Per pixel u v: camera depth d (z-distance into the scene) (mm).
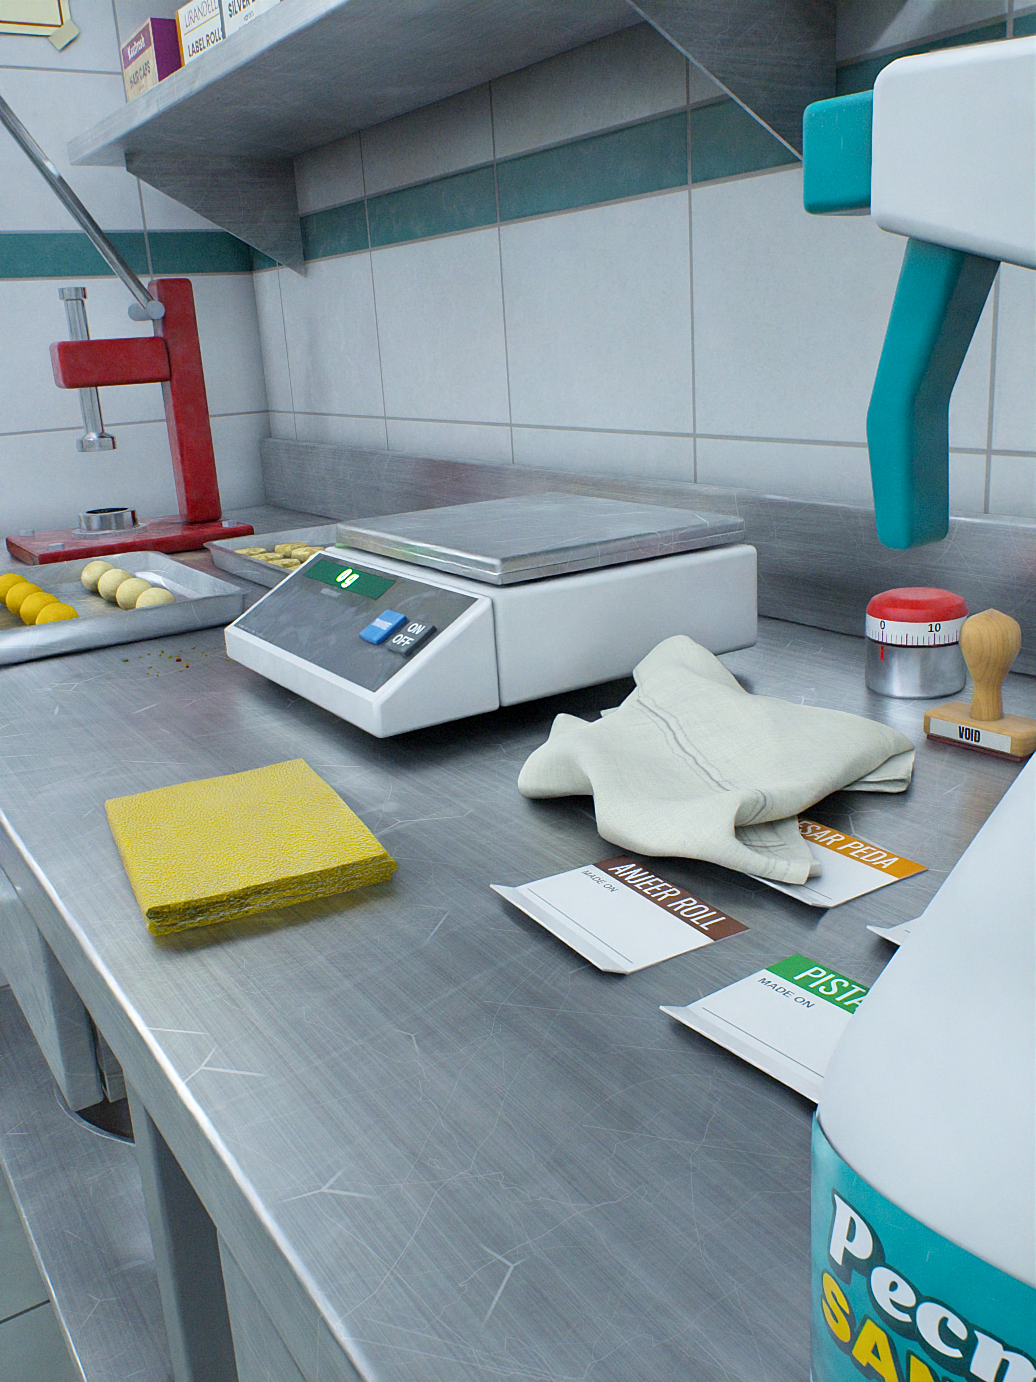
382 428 1566
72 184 1671
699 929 494
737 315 991
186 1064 425
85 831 639
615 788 574
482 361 1332
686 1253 326
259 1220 351
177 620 1062
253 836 578
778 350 961
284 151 1574
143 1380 1097
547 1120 383
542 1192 352
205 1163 394
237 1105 401
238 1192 364
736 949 479
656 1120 380
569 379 1203
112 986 483
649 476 1127
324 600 863
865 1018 208
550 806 634
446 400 1414
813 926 494
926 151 168
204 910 527
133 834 595
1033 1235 178
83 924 535
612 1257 326
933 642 755
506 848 586
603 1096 393
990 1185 182
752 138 940
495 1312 310
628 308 1105
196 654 996
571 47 1088
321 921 524
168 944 512
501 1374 292
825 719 654
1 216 1632
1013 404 796
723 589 836
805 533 945
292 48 1029
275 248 1634
